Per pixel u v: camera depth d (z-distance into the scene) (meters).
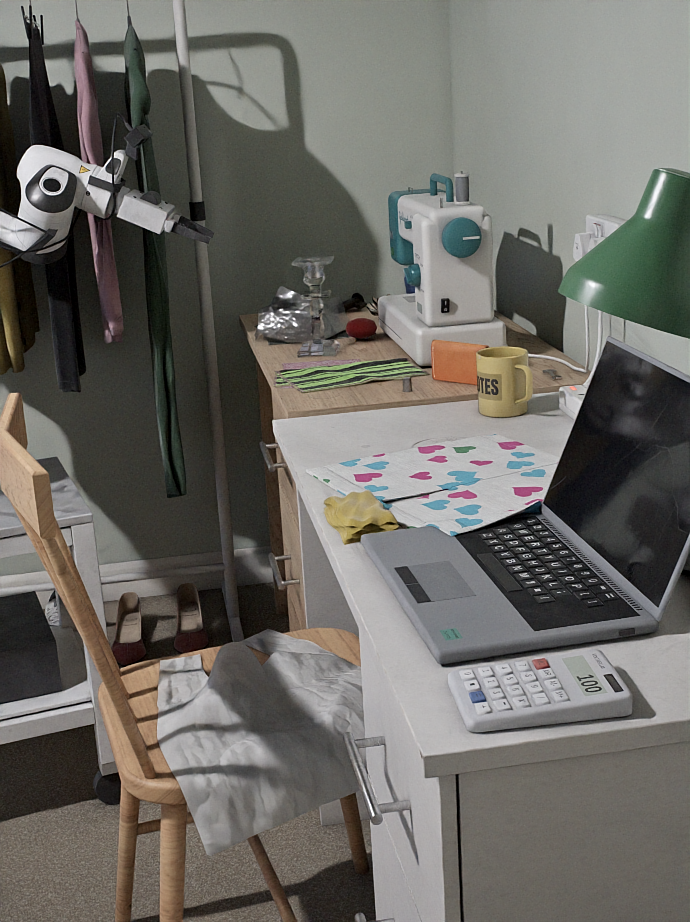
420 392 2.239
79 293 3.141
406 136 3.166
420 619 1.306
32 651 2.353
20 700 2.369
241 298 3.210
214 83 3.058
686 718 1.120
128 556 3.347
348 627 2.220
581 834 1.145
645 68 1.984
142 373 3.221
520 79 2.603
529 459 1.827
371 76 3.113
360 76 3.108
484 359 2.038
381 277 3.253
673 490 1.307
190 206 2.850
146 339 3.199
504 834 1.132
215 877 2.193
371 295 3.262
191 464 3.307
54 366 3.180
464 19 2.967
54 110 2.899
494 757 1.097
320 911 2.089
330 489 1.767
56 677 2.381
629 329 2.160
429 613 1.318
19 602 2.545
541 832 1.138
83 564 2.278
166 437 2.774
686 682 1.182
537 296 2.640
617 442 1.441
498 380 2.037
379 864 1.524
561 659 1.201
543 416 2.051
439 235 2.333
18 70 2.979
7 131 2.840
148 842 2.303
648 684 1.183
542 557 1.437
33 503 1.460
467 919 1.150
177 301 3.186
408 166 3.187
